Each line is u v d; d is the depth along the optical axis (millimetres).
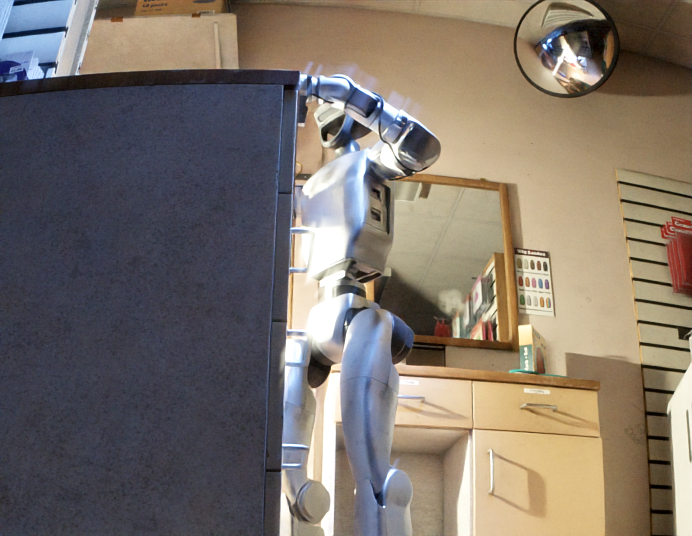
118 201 793
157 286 784
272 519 766
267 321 786
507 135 2738
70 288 779
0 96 803
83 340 774
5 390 764
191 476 764
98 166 797
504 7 2684
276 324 788
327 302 1404
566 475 2190
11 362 767
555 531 2171
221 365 778
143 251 788
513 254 2675
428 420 2185
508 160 2723
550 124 2758
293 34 2746
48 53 1059
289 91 822
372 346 1261
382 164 1352
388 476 1274
